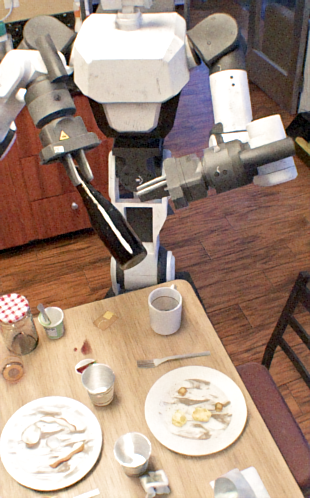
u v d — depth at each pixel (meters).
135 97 1.208
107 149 2.329
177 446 1.081
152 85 1.181
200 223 2.754
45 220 2.482
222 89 1.162
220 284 2.435
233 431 1.100
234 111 1.162
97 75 1.170
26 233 2.520
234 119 1.163
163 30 1.141
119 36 1.133
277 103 3.697
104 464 1.075
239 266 2.515
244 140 1.143
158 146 1.366
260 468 1.053
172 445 1.082
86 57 1.147
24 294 2.433
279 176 0.904
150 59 1.131
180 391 1.179
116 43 1.133
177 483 1.038
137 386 1.214
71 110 0.989
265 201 2.870
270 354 1.517
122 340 1.314
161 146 1.461
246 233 2.684
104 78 1.175
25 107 2.060
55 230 2.543
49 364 1.267
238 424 1.111
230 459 1.072
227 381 1.192
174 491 1.026
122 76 1.168
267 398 1.459
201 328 1.332
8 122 1.088
